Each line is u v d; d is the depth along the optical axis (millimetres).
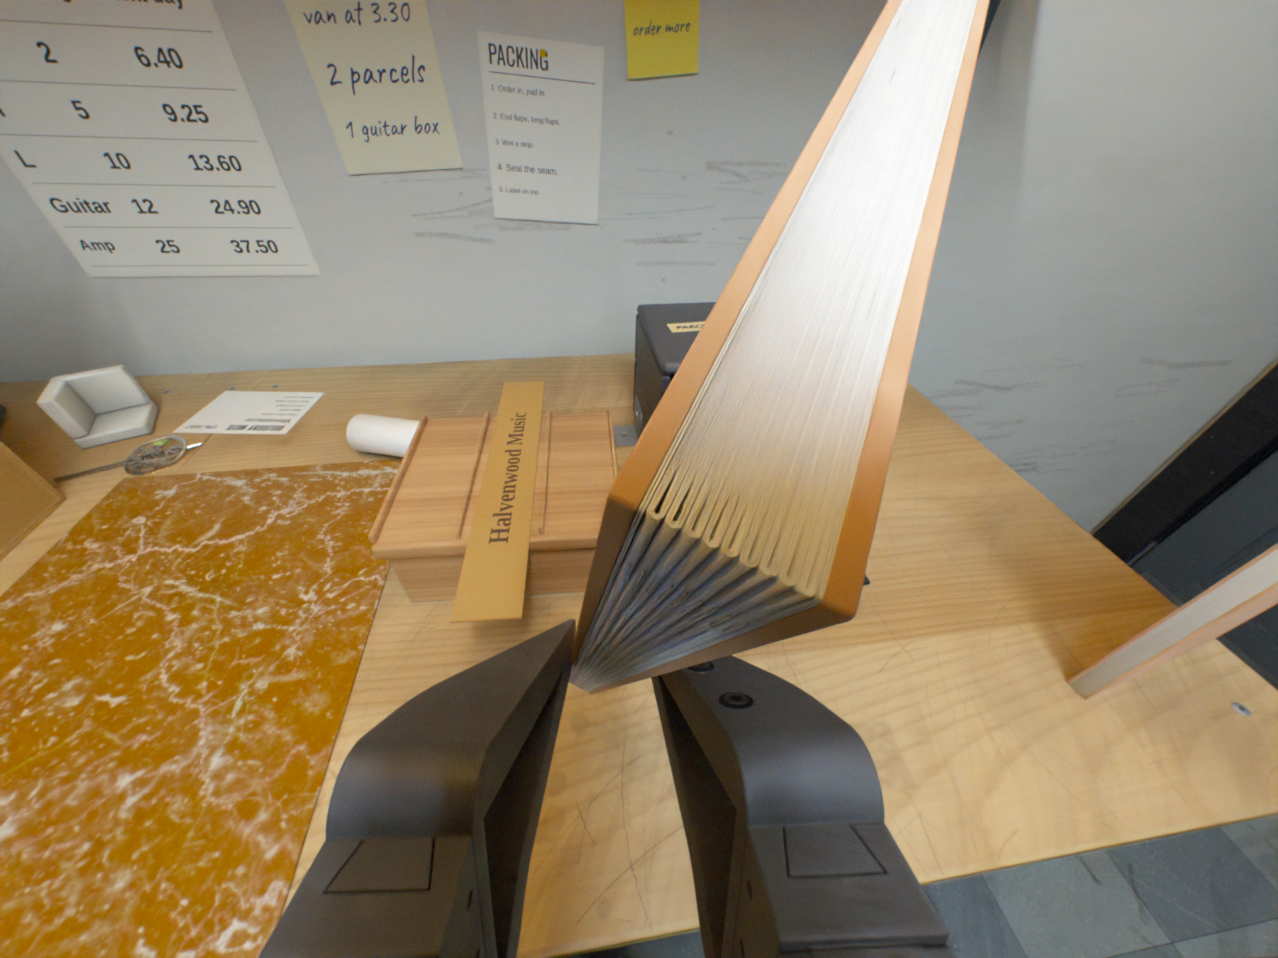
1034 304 861
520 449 442
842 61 581
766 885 54
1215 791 310
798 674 366
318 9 488
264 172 573
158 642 373
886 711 346
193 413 628
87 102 511
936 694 356
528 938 251
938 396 981
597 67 549
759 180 658
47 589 409
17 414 619
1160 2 585
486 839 86
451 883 54
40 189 555
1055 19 582
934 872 276
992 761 322
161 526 468
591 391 692
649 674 77
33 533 462
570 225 663
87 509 489
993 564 455
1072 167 705
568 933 253
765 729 68
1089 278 840
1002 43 591
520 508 381
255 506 492
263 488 513
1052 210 746
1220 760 325
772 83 586
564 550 378
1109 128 676
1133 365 1000
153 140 540
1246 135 709
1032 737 334
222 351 714
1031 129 662
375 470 540
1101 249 804
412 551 355
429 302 707
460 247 662
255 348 717
